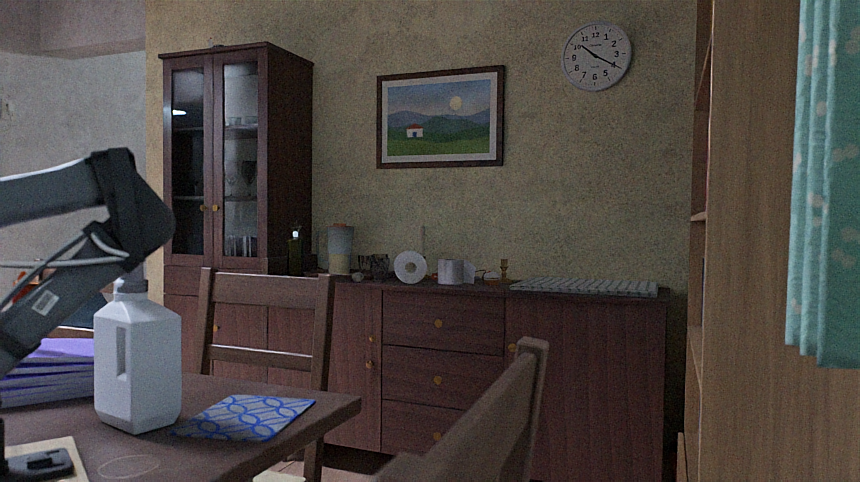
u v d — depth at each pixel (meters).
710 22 1.722
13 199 0.637
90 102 4.009
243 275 1.535
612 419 2.027
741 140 1.031
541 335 2.109
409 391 2.308
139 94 4.377
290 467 2.547
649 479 1.988
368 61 2.843
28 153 3.630
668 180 2.364
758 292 1.028
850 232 0.656
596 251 2.475
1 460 0.660
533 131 2.558
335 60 2.909
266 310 2.595
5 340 0.635
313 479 1.391
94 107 4.038
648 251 2.399
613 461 2.030
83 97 3.960
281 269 2.679
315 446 1.397
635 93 2.400
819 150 0.716
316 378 1.413
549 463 2.112
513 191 2.599
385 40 2.806
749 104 1.025
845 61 0.651
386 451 2.353
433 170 2.735
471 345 2.208
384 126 2.801
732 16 1.030
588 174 2.478
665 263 2.377
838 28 0.652
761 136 1.019
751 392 1.037
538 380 0.647
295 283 1.471
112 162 0.655
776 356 1.021
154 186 3.368
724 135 1.040
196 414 0.929
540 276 2.566
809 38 0.771
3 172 3.496
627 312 1.998
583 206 2.489
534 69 2.549
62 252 0.644
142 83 4.399
